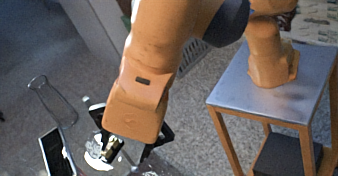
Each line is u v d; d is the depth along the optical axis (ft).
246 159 6.453
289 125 3.635
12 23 16.349
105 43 9.533
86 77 10.536
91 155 8.011
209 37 1.710
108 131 1.956
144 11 1.401
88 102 4.316
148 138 1.872
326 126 6.350
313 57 4.082
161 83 1.538
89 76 10.516
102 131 1.966
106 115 1.827
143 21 1.422
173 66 1.571
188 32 1.480
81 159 8.034
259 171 5.262
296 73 3.968
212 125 7.351
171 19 1.384
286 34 7.505
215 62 8.836
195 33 1.725
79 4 8.876
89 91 9.933
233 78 4.315
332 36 6.658
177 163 6.959
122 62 1.587
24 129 9.728
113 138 3.390
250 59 4.006
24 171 8.446
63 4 9.942
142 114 1.772
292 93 3.803
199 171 6.634
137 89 1.487
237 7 1.624
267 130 5.970
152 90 1.504
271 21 3.596
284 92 3.854
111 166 7.540
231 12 1.623
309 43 7.121
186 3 1.361
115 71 10.200
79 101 9.752
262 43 3.596
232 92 4.145
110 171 7.446
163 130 1.915
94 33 9.651
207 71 8.693
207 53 9.198
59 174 3.334
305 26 7.001
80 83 10.413
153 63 1.518
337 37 6.585
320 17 7.041
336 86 4.395
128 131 1.861
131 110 1.767
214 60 8.909
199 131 7.360
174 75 1.644
